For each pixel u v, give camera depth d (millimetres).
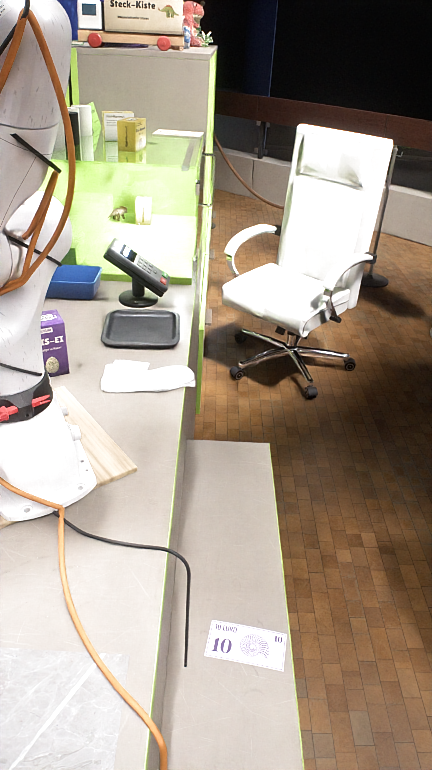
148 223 1835
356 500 2186
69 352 1143
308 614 1737
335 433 2551
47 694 554
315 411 2692
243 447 1303
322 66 8200
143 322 1268
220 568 1005
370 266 4129
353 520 2094
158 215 1942
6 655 586
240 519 1110
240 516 1117
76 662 585
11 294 710
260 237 4933
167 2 1658
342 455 2419
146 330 1236
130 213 1945
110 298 1379
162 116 1806
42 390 775
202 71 1731
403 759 1378
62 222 614
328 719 1460
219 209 5638
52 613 635
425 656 1630
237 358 3083
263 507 1142
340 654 1625
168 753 733
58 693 555
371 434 2559
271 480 1212
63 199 1821
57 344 1031
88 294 1350
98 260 1541
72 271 1426
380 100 8448
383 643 1662
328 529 2049
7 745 509
